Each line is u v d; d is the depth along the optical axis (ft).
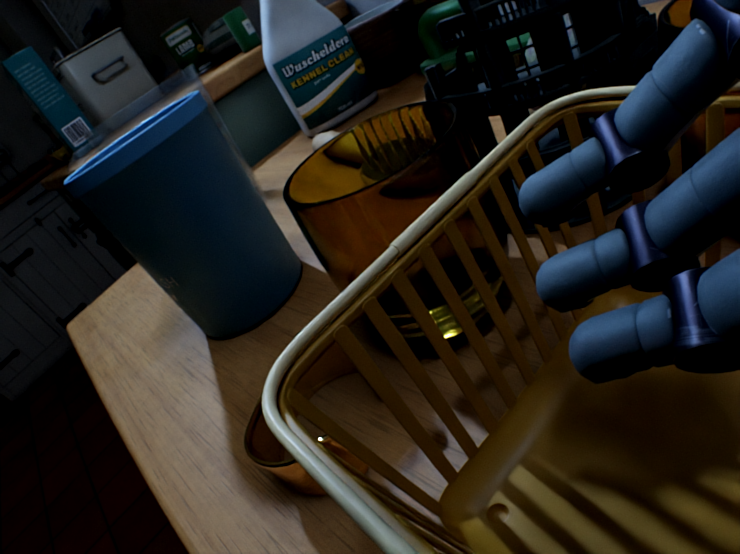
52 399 7.247
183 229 0.799
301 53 1.630
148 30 3.771
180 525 0.627
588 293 0.326
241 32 1.991
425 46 1.460
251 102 2.031
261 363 0.838
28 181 7.120
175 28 2.795
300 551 0.515
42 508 5.061
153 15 3.536
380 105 1.765
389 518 0.224
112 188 0.735
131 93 3.053
